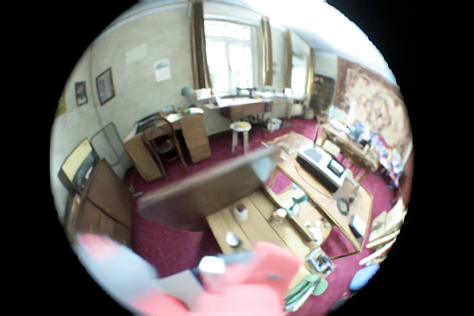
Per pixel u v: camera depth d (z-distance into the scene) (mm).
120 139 1119
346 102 1868
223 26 909
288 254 74
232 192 403
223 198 403
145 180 1365
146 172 1200
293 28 925
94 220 204
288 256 72
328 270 142
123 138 1182
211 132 2109
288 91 2455
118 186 719
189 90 1273
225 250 352
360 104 1330
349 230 181
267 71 1564
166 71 1032
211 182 269
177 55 944
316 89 2788
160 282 199
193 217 409
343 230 193
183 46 876
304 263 239
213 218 475
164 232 807
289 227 401
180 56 979
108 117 816
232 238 256
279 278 54
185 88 1228
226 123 2158
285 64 1782
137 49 494
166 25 432
